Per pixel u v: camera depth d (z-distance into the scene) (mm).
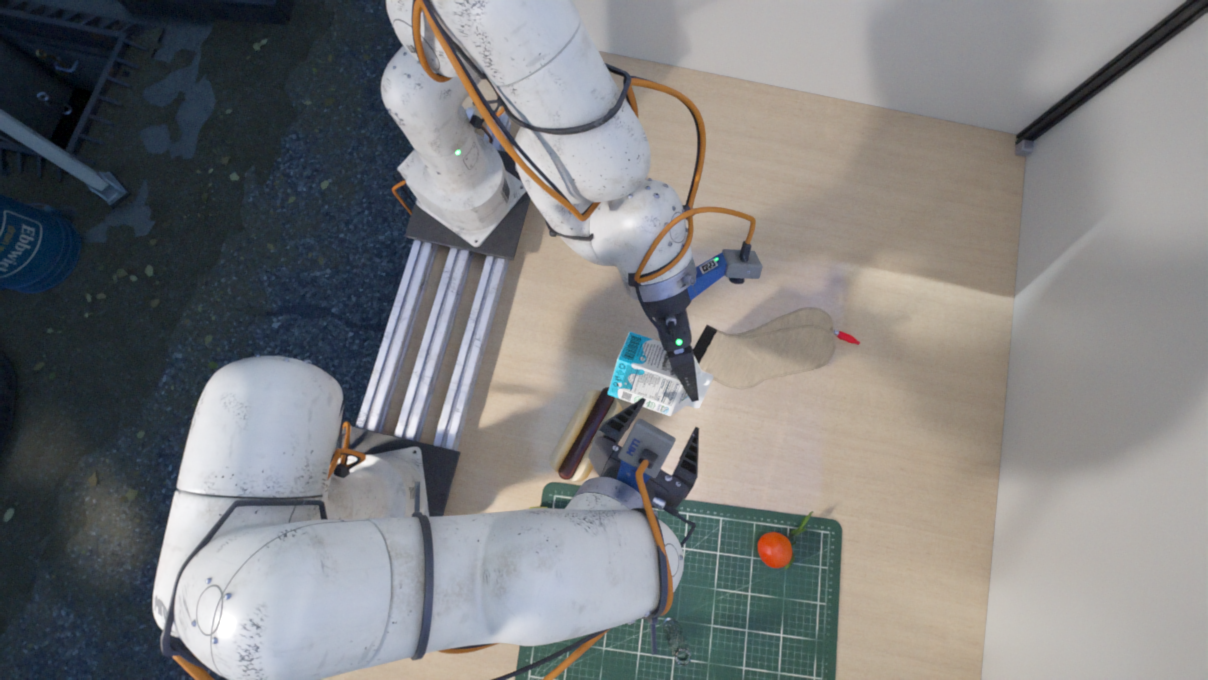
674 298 534
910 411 795
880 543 759
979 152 876
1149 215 628
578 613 307
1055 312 739
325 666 247
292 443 312
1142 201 641
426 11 343
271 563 242
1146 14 645
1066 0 652
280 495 305
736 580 749
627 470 442
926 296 829
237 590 236
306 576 241
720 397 800
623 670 727
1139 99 677
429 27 373
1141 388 591
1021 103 818
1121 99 705
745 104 894
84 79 2208
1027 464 728
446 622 290
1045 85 777
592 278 836
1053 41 708
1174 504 530
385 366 785
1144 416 581
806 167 871
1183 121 610
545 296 831
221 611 234
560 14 338
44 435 1660
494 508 770
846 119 888
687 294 544
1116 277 654
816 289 832
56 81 2228
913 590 747
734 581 748
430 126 586
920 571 752
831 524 763
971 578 750
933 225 852
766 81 894
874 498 771
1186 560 508
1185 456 530
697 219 855
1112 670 553
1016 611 692
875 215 855
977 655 731
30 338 1720
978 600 744
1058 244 761
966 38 733
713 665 728
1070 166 771
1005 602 713
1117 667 549
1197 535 503
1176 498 529
